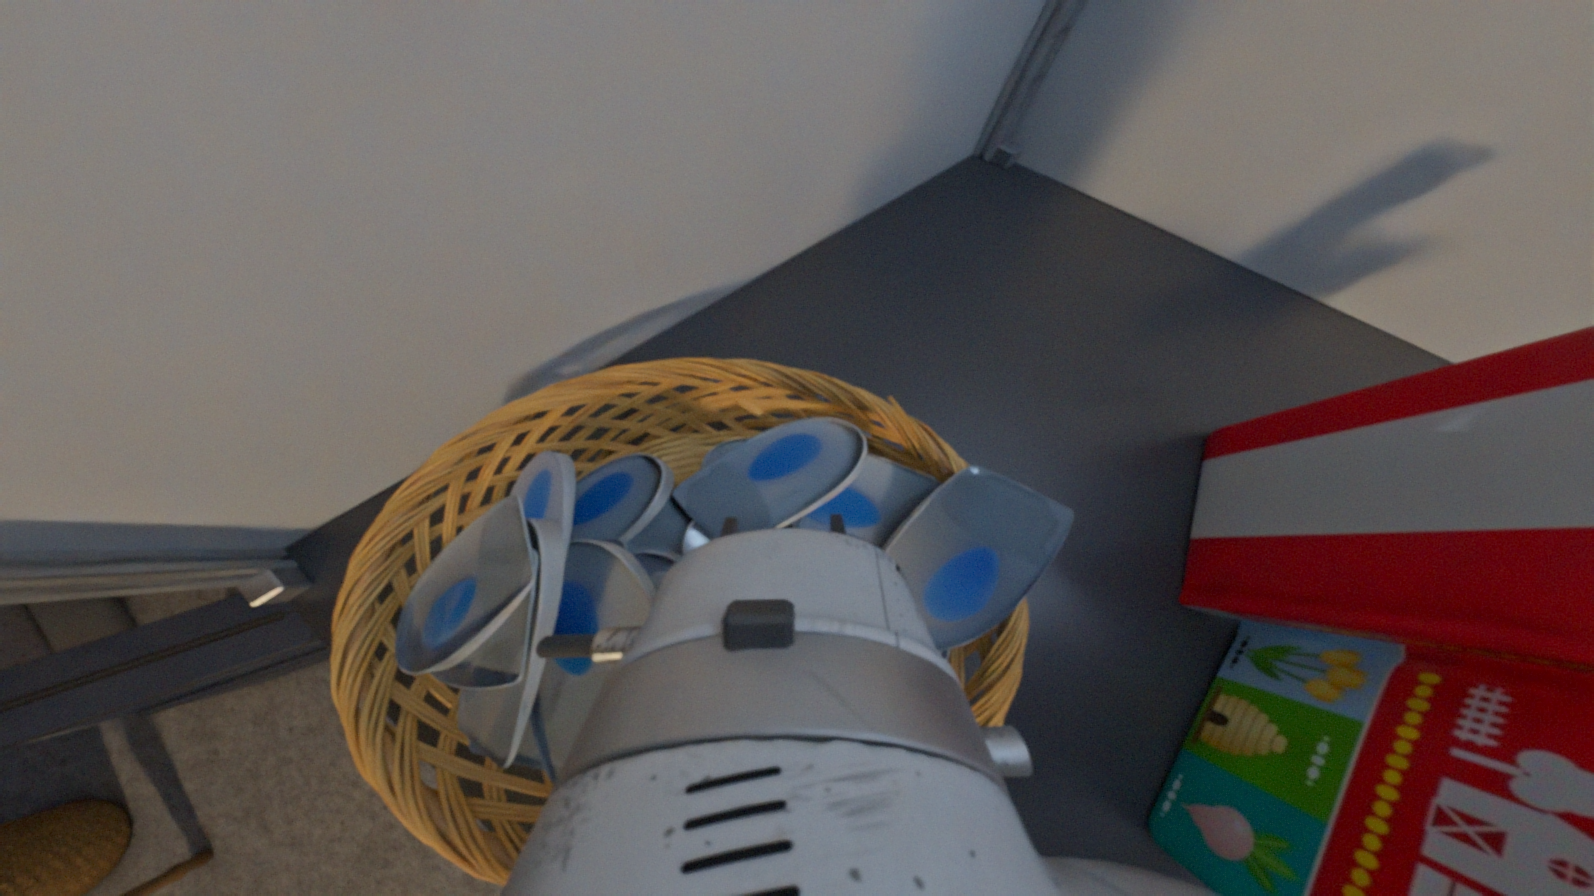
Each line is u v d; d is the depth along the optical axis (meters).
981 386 0.316
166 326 0.144
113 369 0.144
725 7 0.173
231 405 0.176
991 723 0.178
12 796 0.816
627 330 0.300
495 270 0.202
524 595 0.155
